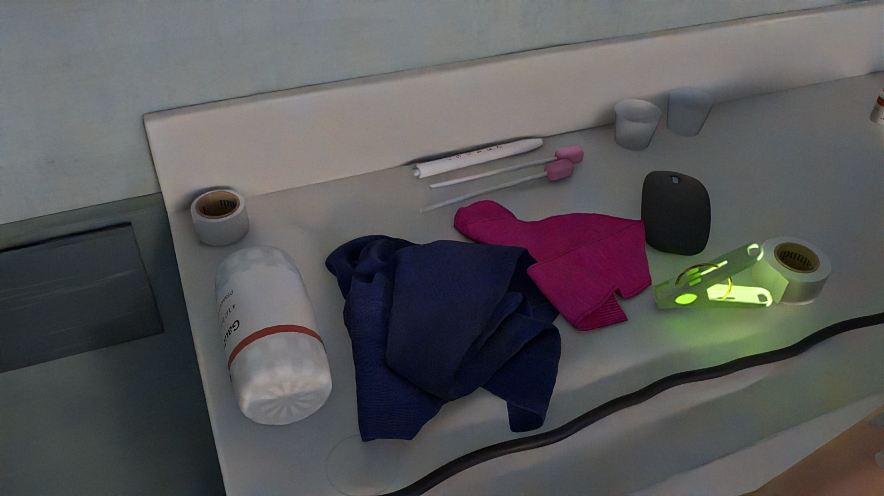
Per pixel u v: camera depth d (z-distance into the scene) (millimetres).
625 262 573
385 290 527
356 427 463
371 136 643
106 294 635
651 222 608
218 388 481
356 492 429
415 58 630
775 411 483
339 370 497
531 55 659
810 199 663
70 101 539
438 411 468
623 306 552
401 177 665
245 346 441
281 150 617
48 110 536
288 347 436
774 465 433
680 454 456
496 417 472
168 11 526
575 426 460
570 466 447
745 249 520
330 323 529
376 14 590
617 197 654
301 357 435
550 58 665
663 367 508
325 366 448
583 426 463
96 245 602
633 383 497
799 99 804
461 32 631
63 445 754
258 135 600
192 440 826
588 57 681
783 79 805
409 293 512
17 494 773
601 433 466
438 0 604
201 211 593
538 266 559
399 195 645
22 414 707
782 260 585
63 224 596
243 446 449
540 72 670
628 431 467
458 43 637
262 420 448
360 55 608
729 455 438
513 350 492
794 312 553
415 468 442
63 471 778
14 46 499
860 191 676
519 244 588
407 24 607
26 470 756
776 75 796
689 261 593
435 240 601
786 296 555
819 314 552
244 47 565
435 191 651
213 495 905
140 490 846
